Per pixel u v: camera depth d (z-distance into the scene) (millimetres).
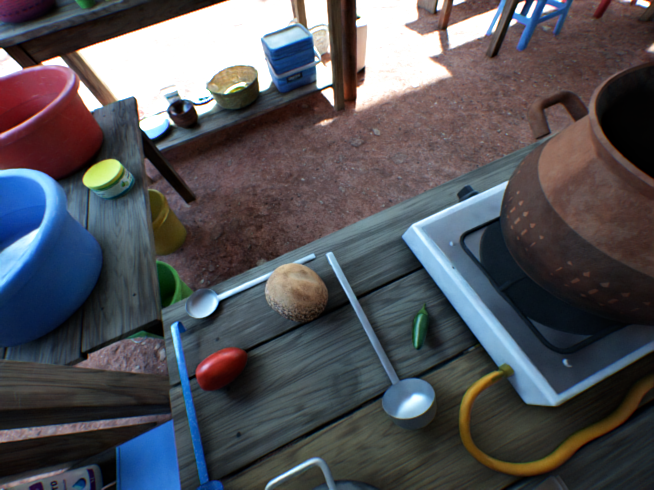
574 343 341
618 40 1773
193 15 2961
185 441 410
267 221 1385
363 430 388
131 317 592
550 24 1967
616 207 217
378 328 457
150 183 1623
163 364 1083
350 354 442
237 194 1509
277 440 396
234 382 443
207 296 525
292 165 1568
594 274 240
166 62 2459
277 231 1346
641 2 1956
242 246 1328
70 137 803
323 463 295
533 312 364
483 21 2114
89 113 877
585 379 323
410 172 1427
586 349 337
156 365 1085
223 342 479
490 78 1744
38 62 1046
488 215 450
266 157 1636
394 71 1924
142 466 647
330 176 1491
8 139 678
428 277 491
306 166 1552
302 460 380
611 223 221
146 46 2701
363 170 1477
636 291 226
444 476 353
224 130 1829
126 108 1048
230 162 1649
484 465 353
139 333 887
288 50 1482
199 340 486
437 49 1995
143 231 715
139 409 548
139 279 640
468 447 346
